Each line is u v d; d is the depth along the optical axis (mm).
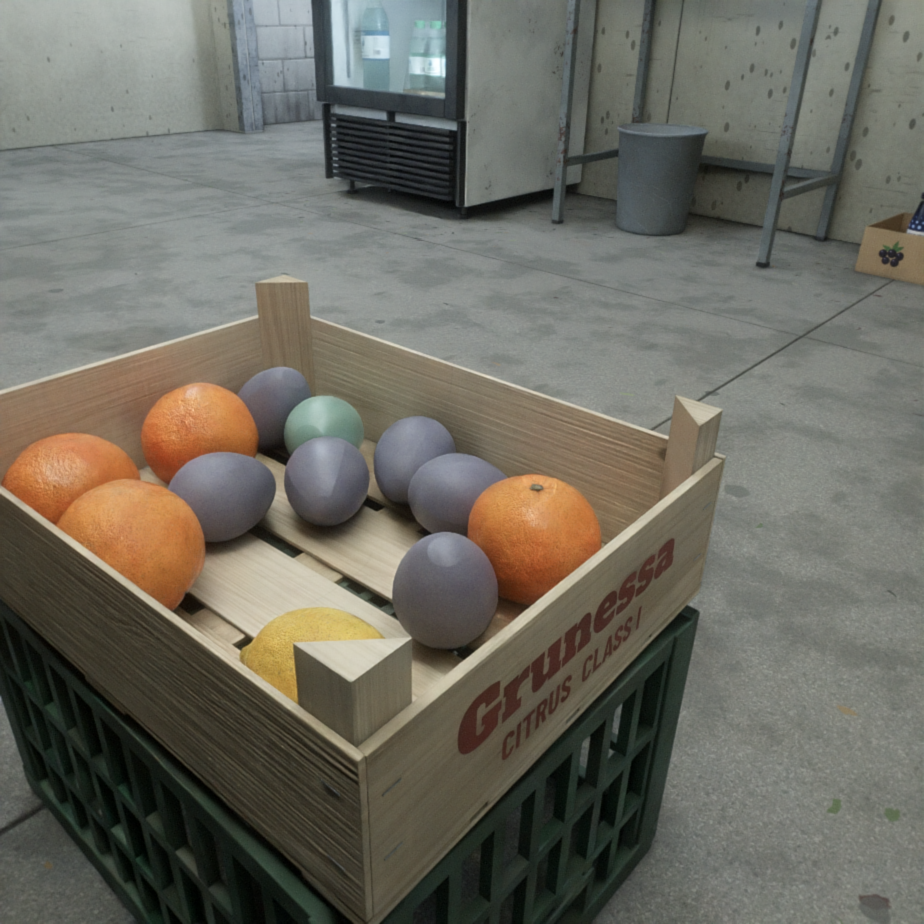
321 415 613
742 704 768
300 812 335
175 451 575
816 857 630
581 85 2630
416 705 313
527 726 392
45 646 496
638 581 444
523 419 579
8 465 565
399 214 2523
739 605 896
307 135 3968
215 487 529
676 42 2460
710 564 961
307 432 608
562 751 440
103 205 2546
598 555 401
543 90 2501
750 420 1303
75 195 2665
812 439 1249
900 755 719
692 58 2445
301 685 304
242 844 381
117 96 3671
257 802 360
